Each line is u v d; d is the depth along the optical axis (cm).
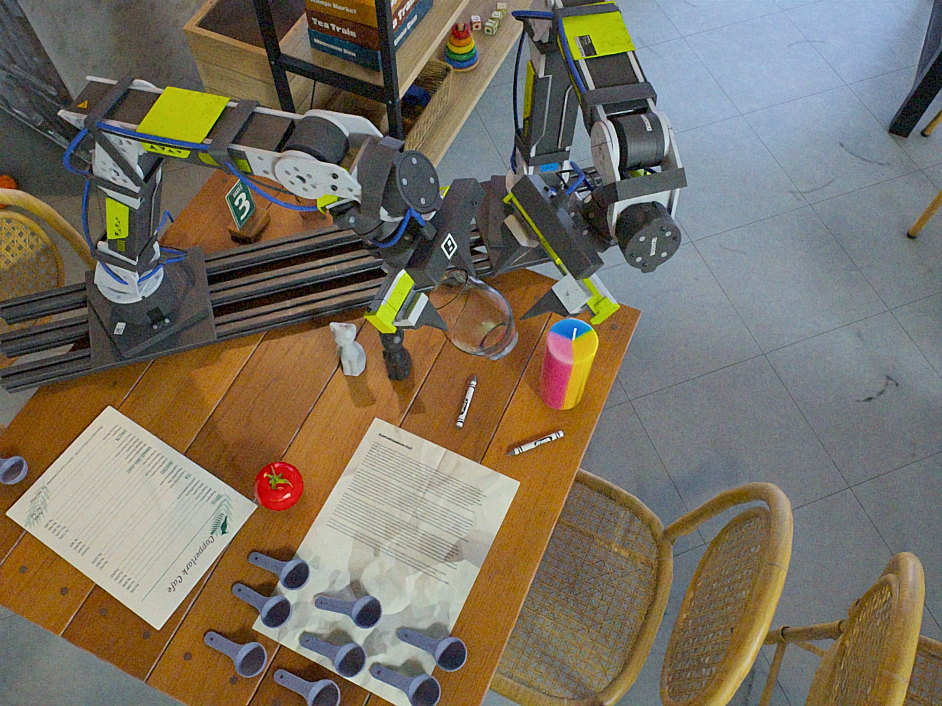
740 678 90.8
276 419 116.3
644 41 268.7
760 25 272.9
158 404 117.5
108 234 98.8
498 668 169.5
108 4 196.1
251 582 104.6
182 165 240.4
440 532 107.9
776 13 276.1
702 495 188.8
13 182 234.6
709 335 210.9
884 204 233.5
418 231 82.8
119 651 100.2
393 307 84.4
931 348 209.1
